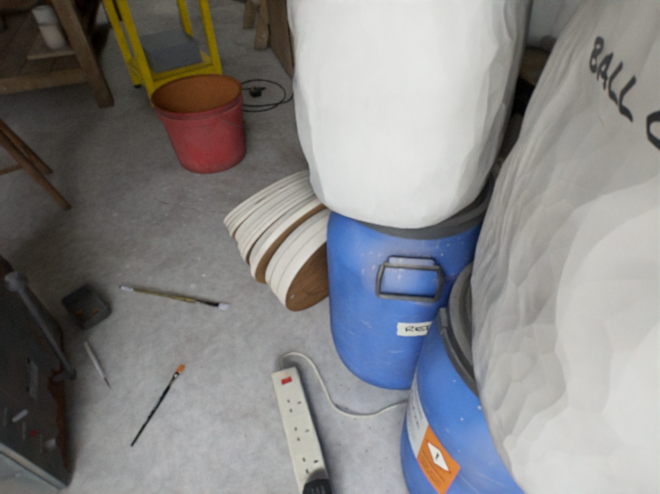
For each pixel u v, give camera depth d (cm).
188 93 167.4
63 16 177.5
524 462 30.7
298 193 105.4
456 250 69.3
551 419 26.6
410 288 70.4
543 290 26.5
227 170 165.0
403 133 47.2
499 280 35.2
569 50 29.8
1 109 208.6
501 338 32.6
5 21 247.3
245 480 85.1
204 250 133.1
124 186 159.1
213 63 205.6
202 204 150.0
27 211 149.7
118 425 93.8
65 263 130.6
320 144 53.0
